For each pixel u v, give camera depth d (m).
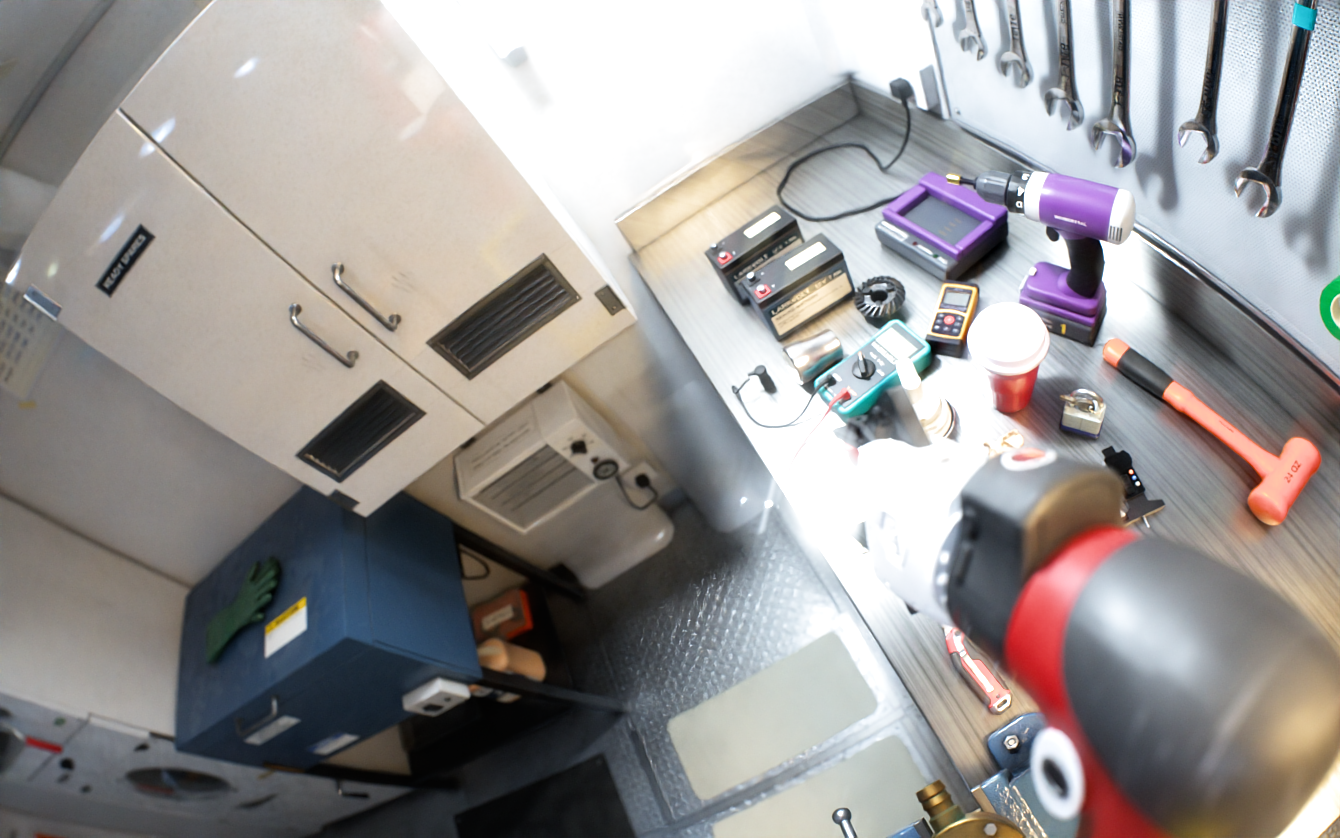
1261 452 0.491
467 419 1.002
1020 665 0.200
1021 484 0.219
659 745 1.529
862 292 0.868
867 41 0.967
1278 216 0.404
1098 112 0.586
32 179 0.585
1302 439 0.460
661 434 1.661
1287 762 0.094
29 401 0.800
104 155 0.471
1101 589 0.171
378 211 0.702
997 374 0.628
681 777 1.453
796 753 1.371
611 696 1.671
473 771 1.701
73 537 1.024
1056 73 0.611
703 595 1.733
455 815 1.628
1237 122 0.390
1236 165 0.423
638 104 1.017
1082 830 0.171
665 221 1.197
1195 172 0.499
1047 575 0.201
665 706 1.588
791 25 1.001
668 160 1.122
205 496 1.174
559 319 0.940
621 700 1.645
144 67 0.597
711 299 1.048
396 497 1.284
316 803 1.518
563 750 1.630
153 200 0.540
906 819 1.167
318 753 1.165
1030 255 0.810
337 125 0.603
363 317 0.794
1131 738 0.133
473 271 0.822
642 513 1.857
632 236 1.192
